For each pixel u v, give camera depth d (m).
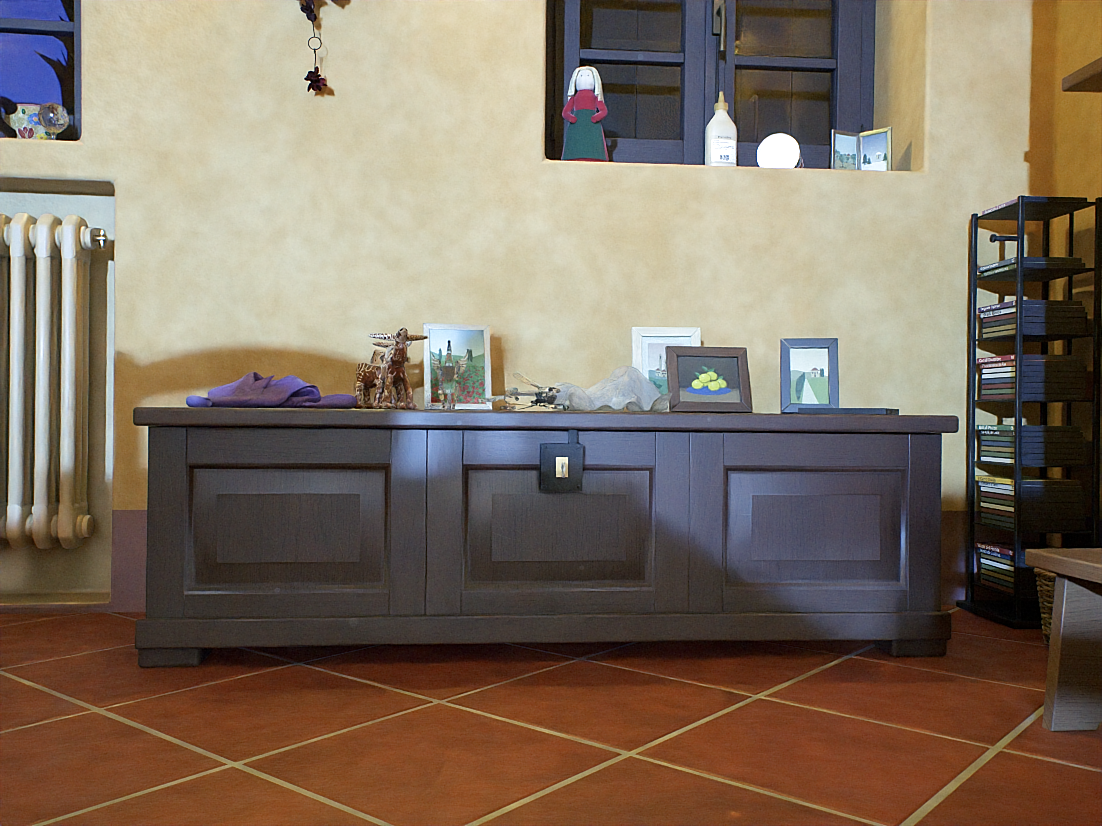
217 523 1.500
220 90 1.919
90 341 1.992
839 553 1.592
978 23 2.064
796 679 1.464
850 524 1.594
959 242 2.060
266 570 1.509
